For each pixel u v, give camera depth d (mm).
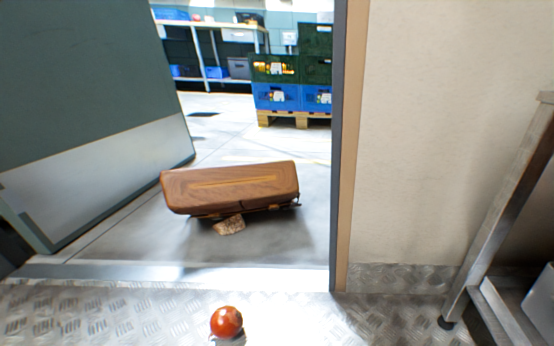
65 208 762
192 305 611
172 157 1255
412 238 549
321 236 868
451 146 426
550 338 379
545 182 467
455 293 522
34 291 626
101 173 876
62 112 746
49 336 532
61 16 735
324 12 3733
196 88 4285
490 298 445
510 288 481
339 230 539
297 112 2084
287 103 2048
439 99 382
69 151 768
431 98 381
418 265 599
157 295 631
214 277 688
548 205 498
